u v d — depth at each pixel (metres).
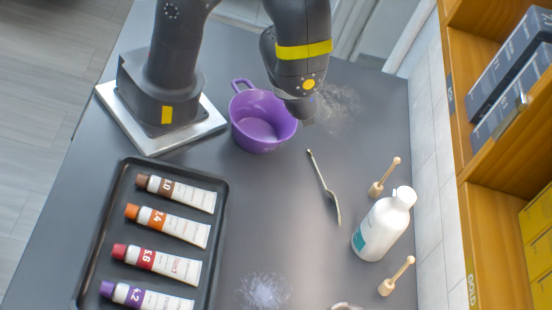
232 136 1.172
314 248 1.070
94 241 0.934
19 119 2.172
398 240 1.135
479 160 0.701
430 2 1.400
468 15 0.899
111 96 1.125
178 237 0.992
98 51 2.481
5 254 1.862
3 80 2.256
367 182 1.201
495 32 0.916
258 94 1.184
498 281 0.644
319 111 1.284
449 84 0.843
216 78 1.255
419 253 1.110
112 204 1.000
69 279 0.910
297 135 1.223
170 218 0.995
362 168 1.220
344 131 1.269
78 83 2.350
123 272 0.937
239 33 1.361
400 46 1.513
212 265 0.982
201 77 1.115
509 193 0.733
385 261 1.098
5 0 2.503
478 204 0.705
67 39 2.472
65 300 0.889
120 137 1.094
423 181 1.180
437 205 1.090
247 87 1.265
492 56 0.900
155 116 1.084
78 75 2.374
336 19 2.567
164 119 1.089
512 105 0.691
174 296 0.937
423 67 1.350
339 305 0.905
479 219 0.691
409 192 0.991
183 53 1.007
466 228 0.688
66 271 0.916
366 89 1.371
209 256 0.996
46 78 2.320
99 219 0.959
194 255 0.989
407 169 1.255
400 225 1.009
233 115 1.161
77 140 1.064
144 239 0.981
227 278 0.986
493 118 0.724
